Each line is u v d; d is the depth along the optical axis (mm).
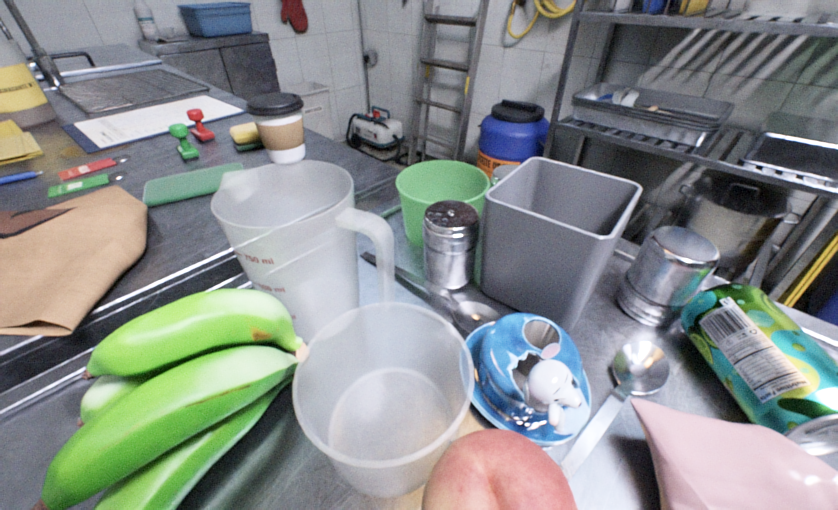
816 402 223
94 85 993
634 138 1357
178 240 434
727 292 292
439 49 2310
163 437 196
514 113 1779
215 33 1874
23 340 317
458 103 2392
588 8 1631
